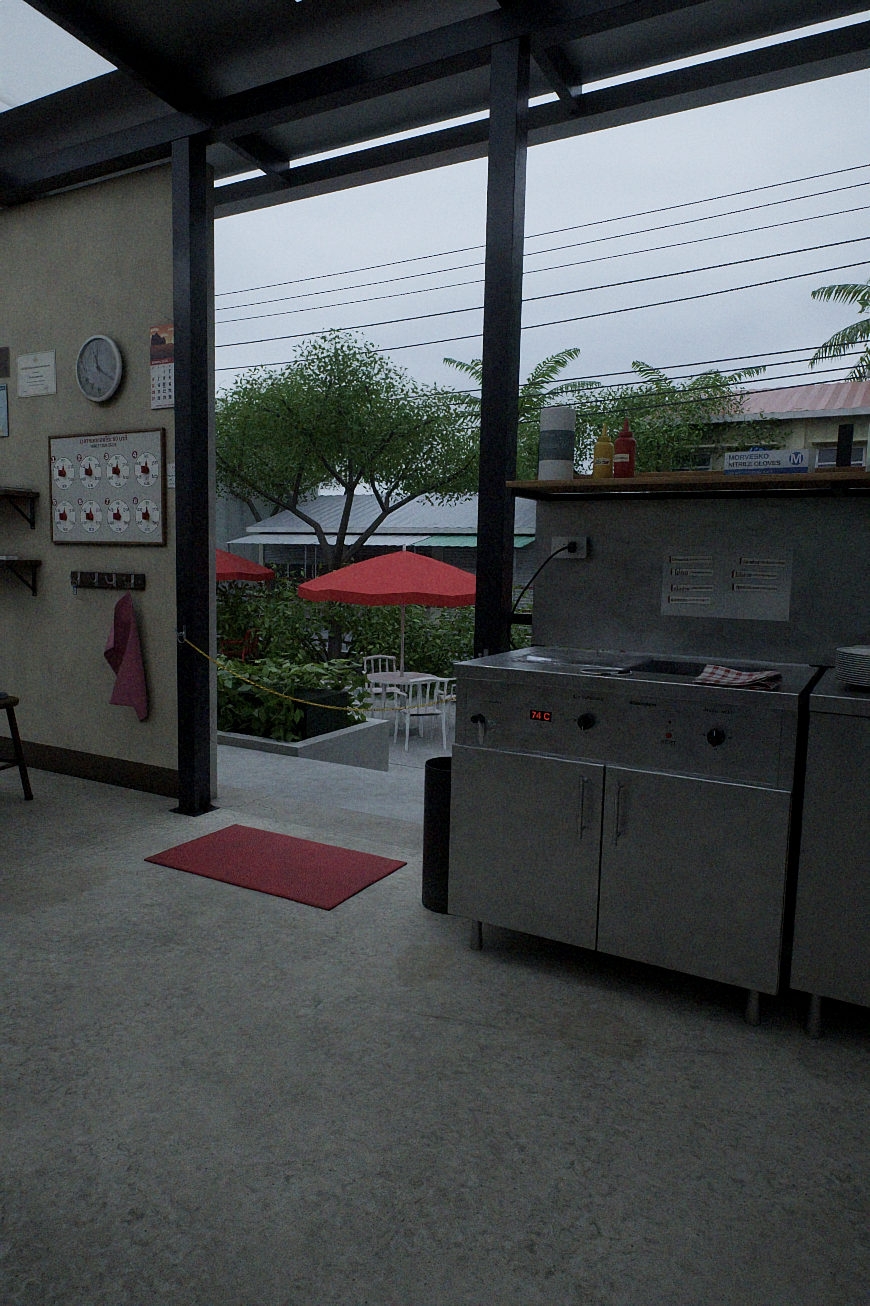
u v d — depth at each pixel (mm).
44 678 4346
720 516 2577
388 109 3534
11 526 4369
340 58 3213
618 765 2183
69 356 4048
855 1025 2126
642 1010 2174
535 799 2281
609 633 2778
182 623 3661
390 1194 1526
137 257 3779
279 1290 1321
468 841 2393
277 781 4312
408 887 2952
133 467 3885
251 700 5355
